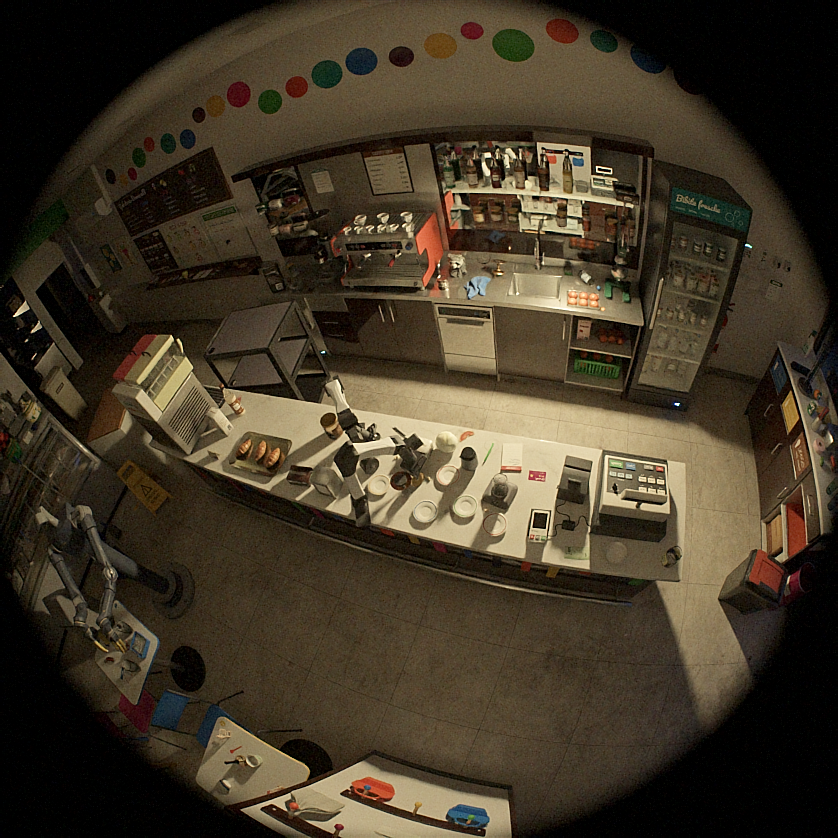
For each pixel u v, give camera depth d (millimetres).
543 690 1901
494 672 2052
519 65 1655
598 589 2053
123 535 3194
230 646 2399
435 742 1810
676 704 1534
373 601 2503
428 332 3251
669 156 1747
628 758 1403
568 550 1591
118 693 2088
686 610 1929
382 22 1572
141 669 1627
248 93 2214
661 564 1426
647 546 1497
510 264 3003
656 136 1677
